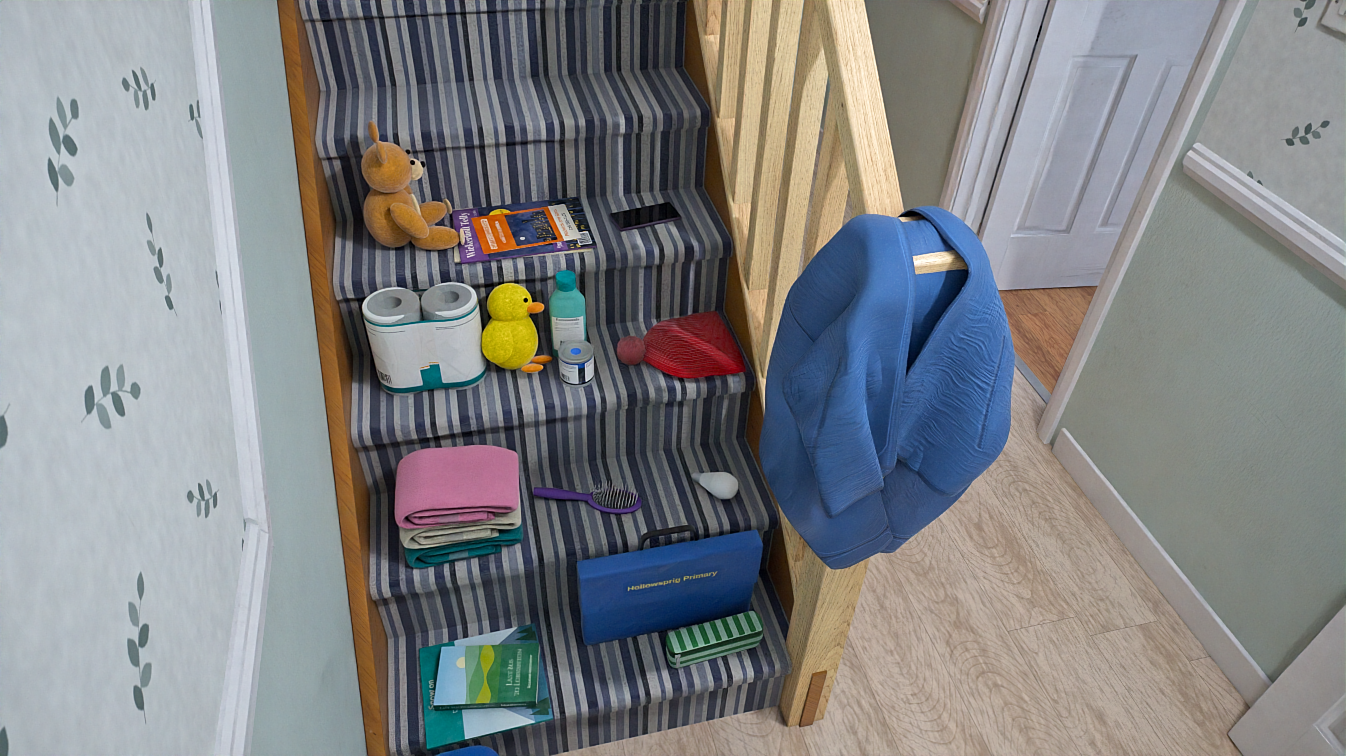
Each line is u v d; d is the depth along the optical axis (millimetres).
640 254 1895
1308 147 1707
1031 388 2820
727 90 1860
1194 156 1953
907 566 2280
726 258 1979
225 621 954
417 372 1783
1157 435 2200
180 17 1096
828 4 1276
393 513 1843
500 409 1800
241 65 1392
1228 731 1970
